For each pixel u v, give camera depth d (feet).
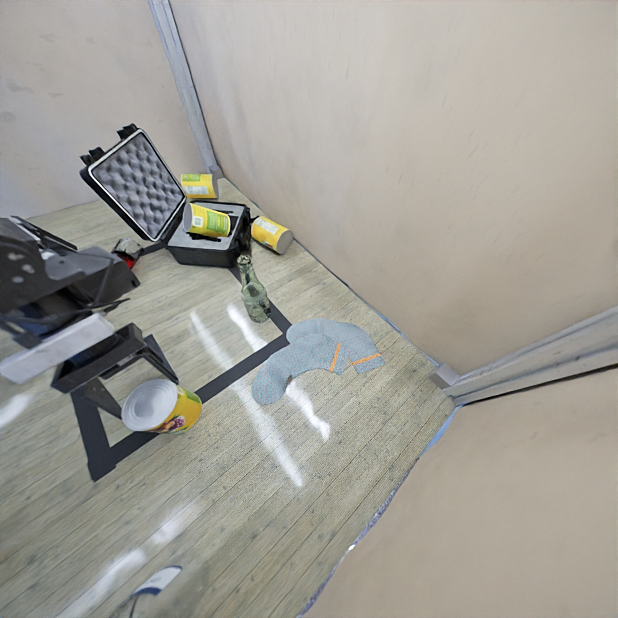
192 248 1.835
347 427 1.382
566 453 0.643
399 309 1.677
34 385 1.393
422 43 0.799
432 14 0.742
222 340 1.648
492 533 0.617
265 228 2.047
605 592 0.381
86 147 2.170
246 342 1.652
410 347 1.723
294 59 1.233
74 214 2.317
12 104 1.768
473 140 0.840
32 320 0.722
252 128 1.866
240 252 2.174
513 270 0.958
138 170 1.701
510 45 0.661
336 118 1.223
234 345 1.632
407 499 1.080
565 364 0.866
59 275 0.794
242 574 1.016
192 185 2.436
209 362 1.550
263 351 1.621
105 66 1.925
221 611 0.954
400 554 0.832
